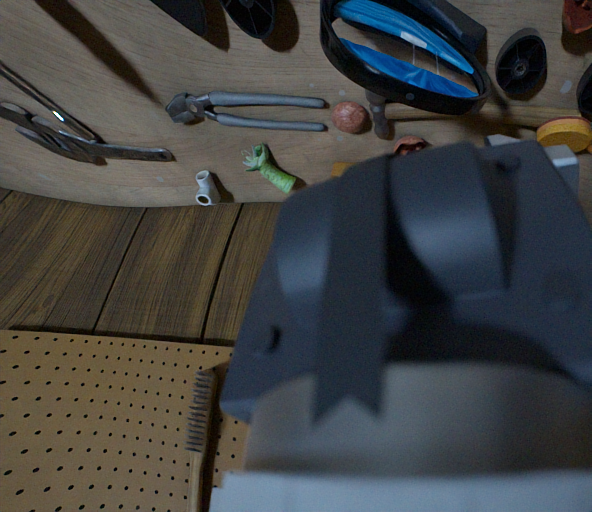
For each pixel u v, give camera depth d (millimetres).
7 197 525
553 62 301
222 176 494
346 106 365
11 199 524
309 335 57
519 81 321
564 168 79
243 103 349
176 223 542
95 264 497
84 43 320
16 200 525
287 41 294
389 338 51
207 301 496
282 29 285
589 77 295
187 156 439
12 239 496
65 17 307
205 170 473
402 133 426
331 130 420
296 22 280
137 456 380
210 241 535
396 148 421
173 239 530
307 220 50
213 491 82
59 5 302
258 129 406
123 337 456
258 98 345
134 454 381
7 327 443
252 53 305
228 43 298
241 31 289
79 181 488
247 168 483
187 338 471
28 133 411
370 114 373
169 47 307
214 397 415
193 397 422
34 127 400
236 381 58
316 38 291
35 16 313
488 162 67
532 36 266
